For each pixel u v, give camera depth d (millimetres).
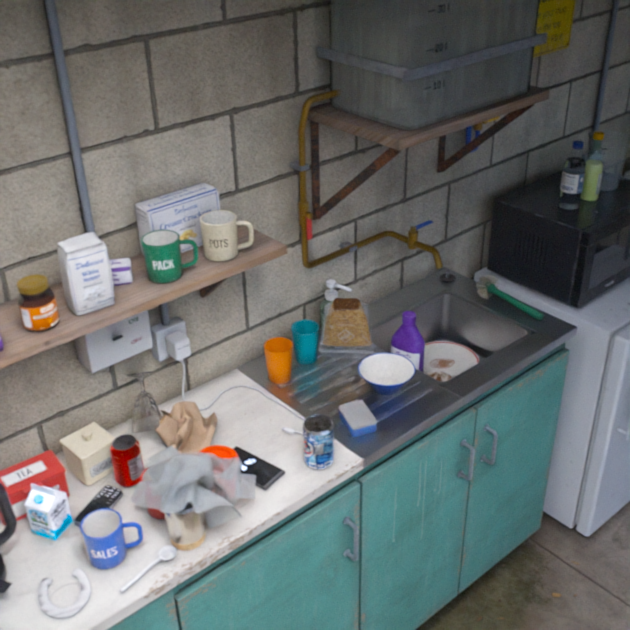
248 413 2058
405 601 2330
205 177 1924
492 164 2656
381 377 2165
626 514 2953
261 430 2000
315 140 2100
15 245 1676
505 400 2261
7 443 1846
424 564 2319
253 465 1876
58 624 1526
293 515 1847
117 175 1769
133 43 1676
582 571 2736
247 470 1862
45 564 1652
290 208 2142
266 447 1945
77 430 1962
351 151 2209
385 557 2156
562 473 2787
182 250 1879
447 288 2581
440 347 2576
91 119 1679
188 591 1682
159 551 1657
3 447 1843
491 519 2498
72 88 1627
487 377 2165
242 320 2183
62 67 1574
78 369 1896
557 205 2569
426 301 2516
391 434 1974
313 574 1958
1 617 1543
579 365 2565
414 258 2575
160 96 1764
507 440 2364
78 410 1941
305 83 2014
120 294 1721
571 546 2831
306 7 1928
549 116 2765
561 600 2637
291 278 2245
